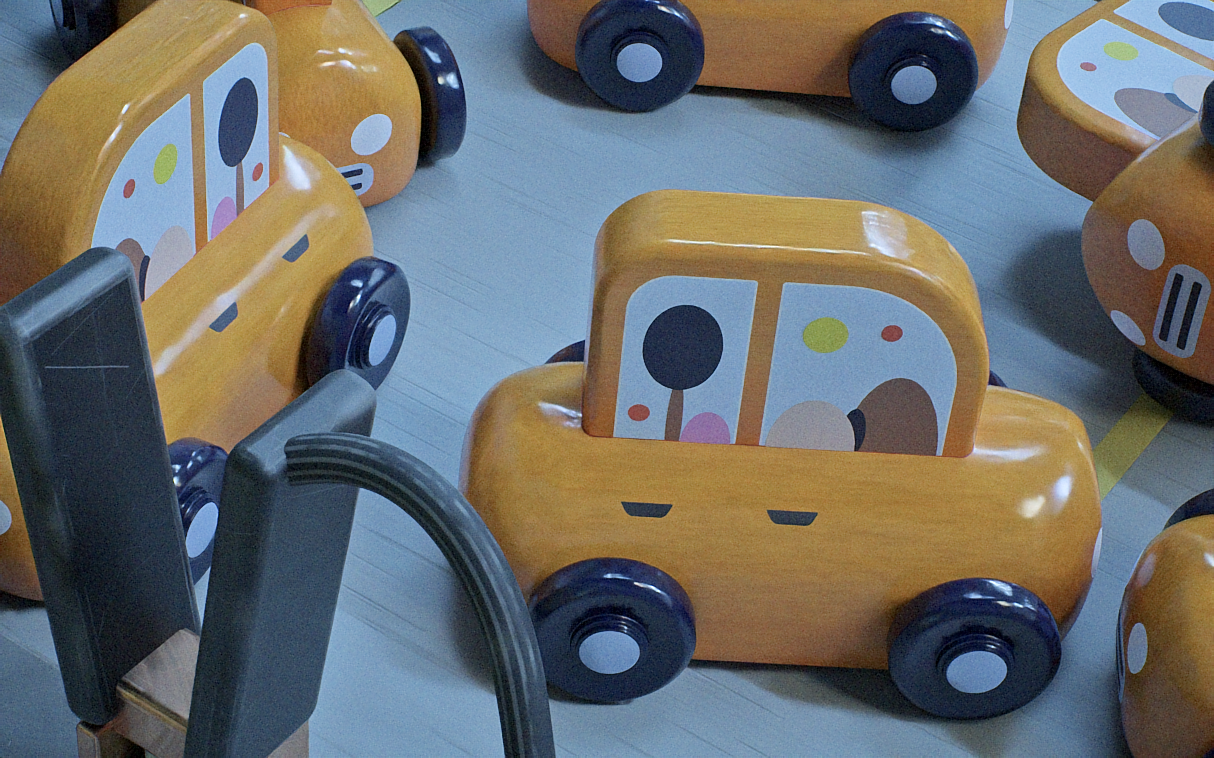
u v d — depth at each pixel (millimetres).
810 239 411
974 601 424
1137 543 483
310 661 351
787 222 414
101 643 354
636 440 433
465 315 523
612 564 424
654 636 429
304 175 489
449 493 302
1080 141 516
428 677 442
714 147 578
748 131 584
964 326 417
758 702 443
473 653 448
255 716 345
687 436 432
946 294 413
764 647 443
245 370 465
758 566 432
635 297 413
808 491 431
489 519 433
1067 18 635
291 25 526
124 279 336
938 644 430
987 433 439
